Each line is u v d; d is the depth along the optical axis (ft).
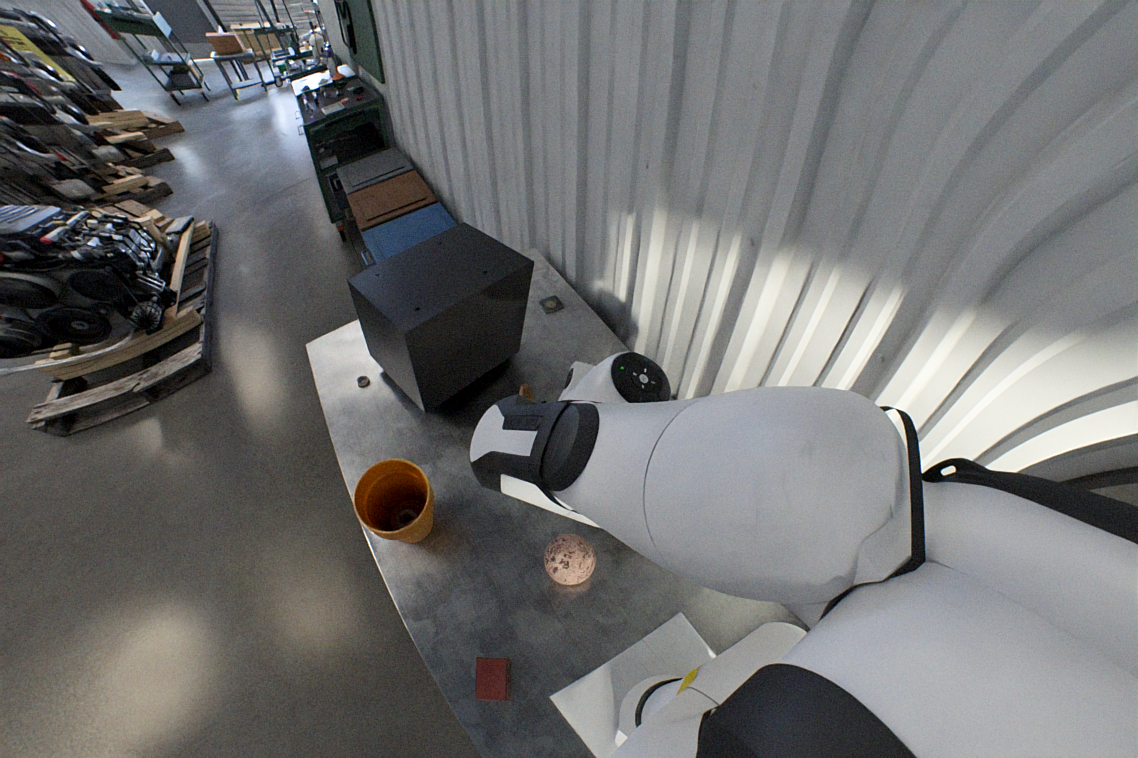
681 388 3.421
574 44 2.518
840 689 0.332
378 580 5.289
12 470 5.909
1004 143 1.030
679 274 2.864
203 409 6.731
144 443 6.229
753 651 1.267
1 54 11.381
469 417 3.311
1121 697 0.301
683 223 2.611
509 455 1.202
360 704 4.257
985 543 0.414
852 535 0.478
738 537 0.561
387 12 5.770
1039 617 0.336
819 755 0.293
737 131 1.959
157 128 15.365
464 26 3.788
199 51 25.266
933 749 0.283
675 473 0.701
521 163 3.995
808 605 0.598
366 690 4.378
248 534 5.458
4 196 8.386
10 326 5.680
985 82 1.005
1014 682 0.304
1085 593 0.357
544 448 1.022
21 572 5.005
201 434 6.415
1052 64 0.935
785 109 1.655
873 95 1.265
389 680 4.498
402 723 4.175
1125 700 0.300
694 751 0.930
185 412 6.671
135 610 4.675
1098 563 0.383
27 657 4.467
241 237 10.011
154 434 6.351
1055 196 0.959
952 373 1.464
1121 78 0.896
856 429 0.517
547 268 4.292
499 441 1.345
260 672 4.331
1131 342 1.007
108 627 4.575
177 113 17.811
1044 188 0.967
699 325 2.912
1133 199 0.928
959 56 1.036
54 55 13.687
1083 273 1.012
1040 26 0.926
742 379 2.787
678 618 2.435
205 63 24.935
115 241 5.886
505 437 1.309
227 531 5.438
